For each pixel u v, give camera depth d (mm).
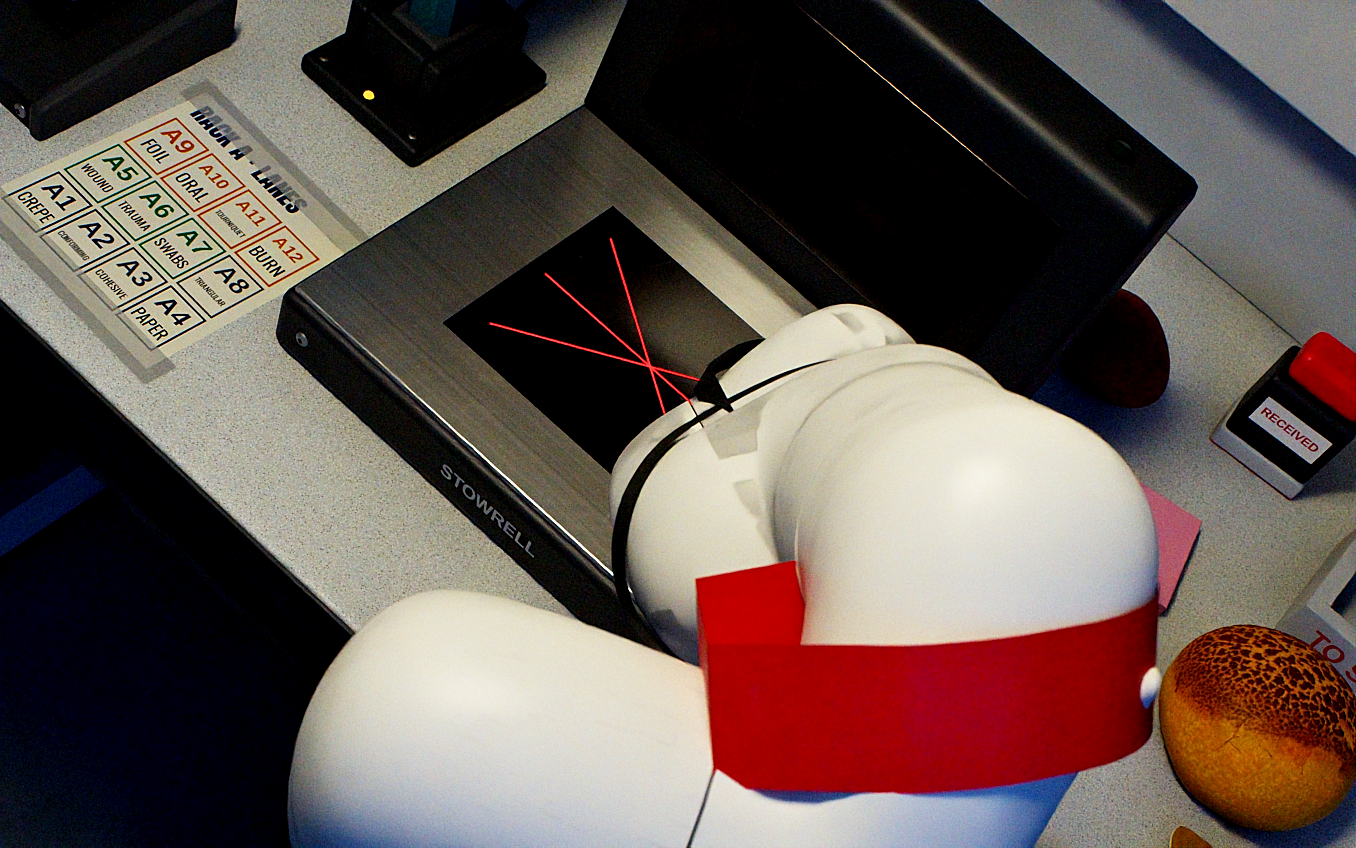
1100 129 838
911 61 848
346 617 824
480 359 867
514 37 980
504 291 892
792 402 499
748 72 903
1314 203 1066
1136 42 1078
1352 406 993
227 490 838
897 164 880
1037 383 931
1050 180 837
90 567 1822
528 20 1059
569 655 393
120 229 893
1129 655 380
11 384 1259
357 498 857
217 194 923
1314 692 885
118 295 873
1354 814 949
